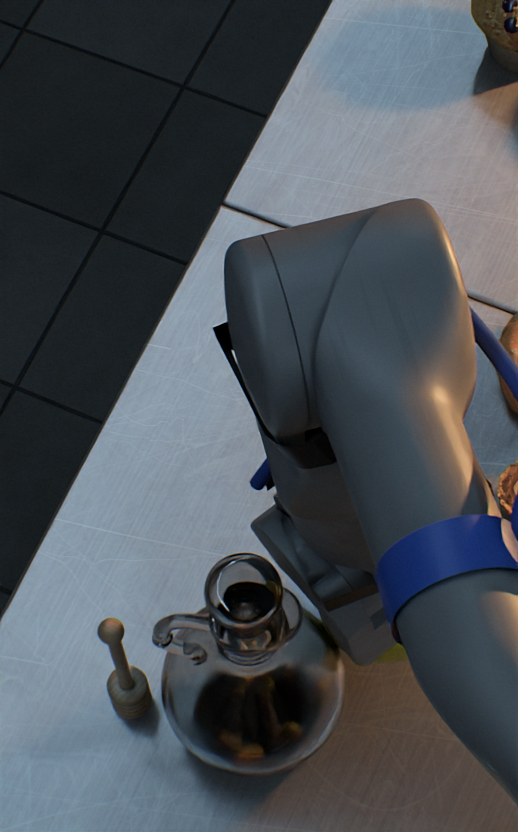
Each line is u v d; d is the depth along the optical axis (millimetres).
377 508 617
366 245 663
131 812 1023
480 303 1157
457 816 1022
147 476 1109
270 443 738
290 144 1206
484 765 573
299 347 655
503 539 598
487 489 622
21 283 2197
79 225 2229
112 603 1075
